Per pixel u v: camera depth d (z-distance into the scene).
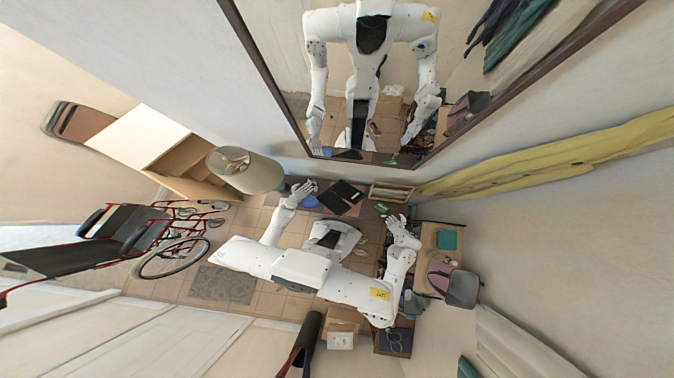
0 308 0.751
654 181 0.388
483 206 0.868
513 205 0.710
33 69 1.010
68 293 1.610
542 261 0.564
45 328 1.207
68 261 0.978
